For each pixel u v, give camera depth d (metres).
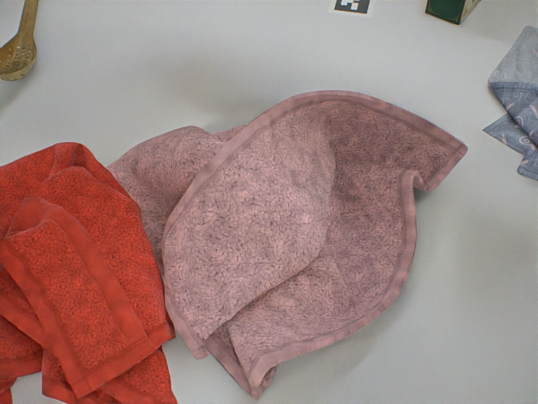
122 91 0.579
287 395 0.397
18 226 0.419
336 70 0.595
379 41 0.622
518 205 0.490
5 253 0.388
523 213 0.485
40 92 0.579
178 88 0.581
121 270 0.419
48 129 0.549
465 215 0.485
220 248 0.406
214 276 0.408
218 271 0.408
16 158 0.528
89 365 0.385
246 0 0.668
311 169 0.449
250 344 0.383
